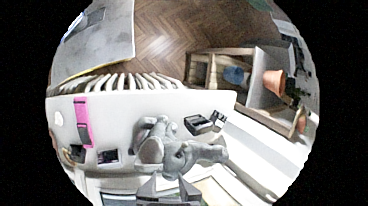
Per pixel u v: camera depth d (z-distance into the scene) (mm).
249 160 441
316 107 1174
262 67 577
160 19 1002
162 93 408
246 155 462
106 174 392
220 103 541
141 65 1101
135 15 875
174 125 435
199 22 1182
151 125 366
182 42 1194
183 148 282
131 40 313
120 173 432
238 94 1283
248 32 1552
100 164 304
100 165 301
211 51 877
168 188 417
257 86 599
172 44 1158
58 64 186
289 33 1732
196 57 1170
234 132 540
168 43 1137
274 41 1125
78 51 233
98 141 350
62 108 243
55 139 203
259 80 594
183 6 1029
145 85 551
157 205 101
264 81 595
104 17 233
